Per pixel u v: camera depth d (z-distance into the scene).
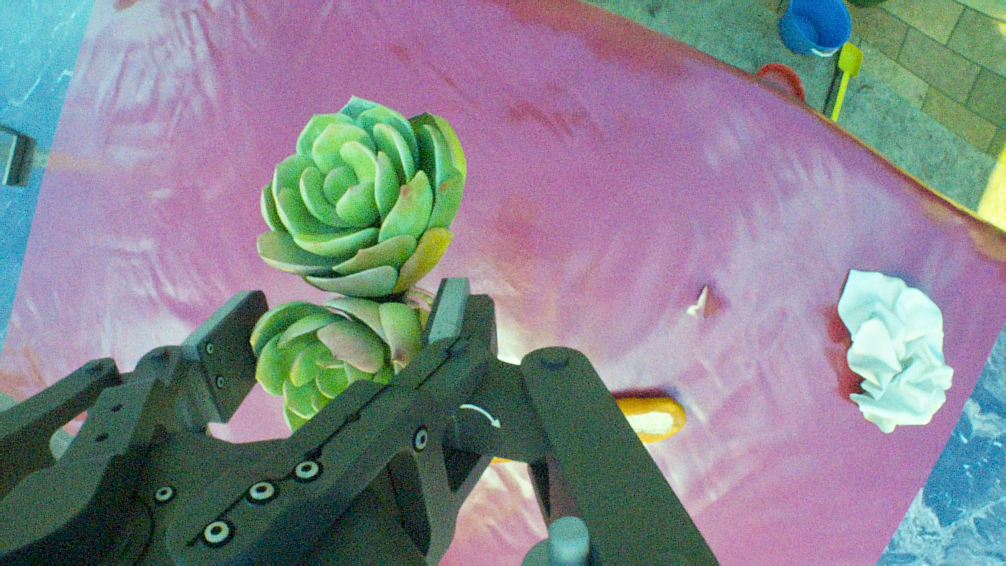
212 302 0.447
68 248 0.454
